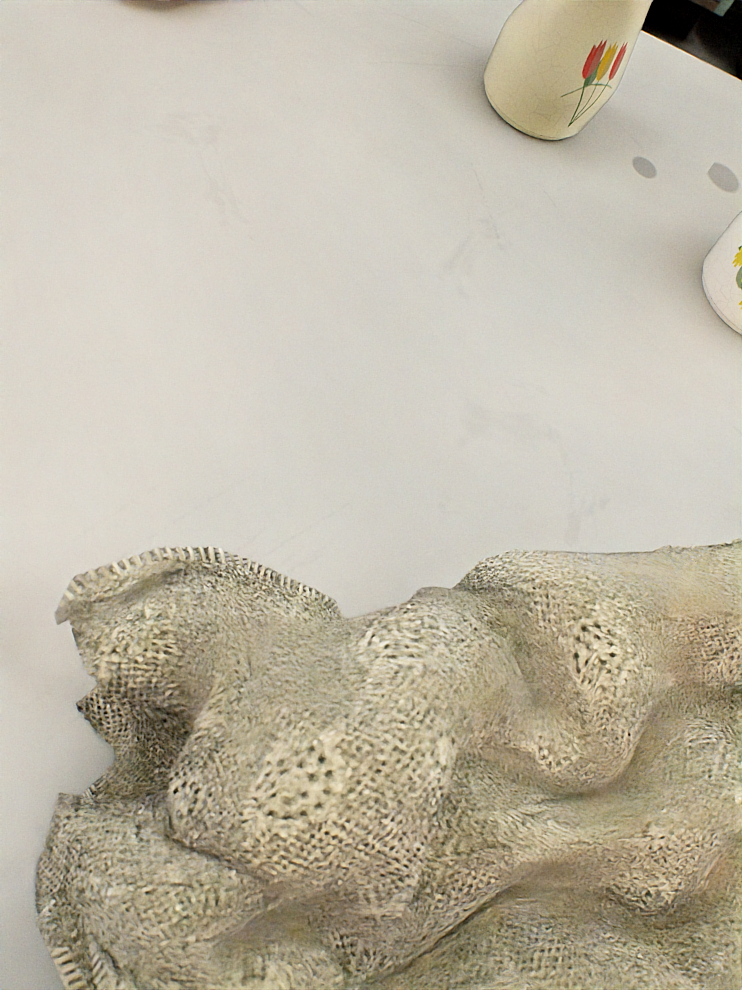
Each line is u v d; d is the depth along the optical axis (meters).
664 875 0.209
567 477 0.293
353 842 0.170
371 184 0.317
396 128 0.332
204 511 0.250
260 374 0.272
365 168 0.319
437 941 0.213
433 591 0.236
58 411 0.248
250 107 0.314
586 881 0.214
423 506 0.272
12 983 0.192
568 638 0.216
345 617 0.251
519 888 0.218
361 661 0.190
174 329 0.269
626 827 0.216
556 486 0.290
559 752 0.214
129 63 0.305
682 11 1.736
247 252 0.289
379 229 0.309
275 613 0.206
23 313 0.256
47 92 0.289
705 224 0.366
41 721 0.216
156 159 0.292
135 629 0.200
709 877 0.221
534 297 0.319
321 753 0.172
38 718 0.216
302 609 0.236
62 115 0.288
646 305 0.336
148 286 0.272
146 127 0.296
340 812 0.170
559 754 0.214
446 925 0.212
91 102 0.293
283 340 0.280
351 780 0.170
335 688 0.204
